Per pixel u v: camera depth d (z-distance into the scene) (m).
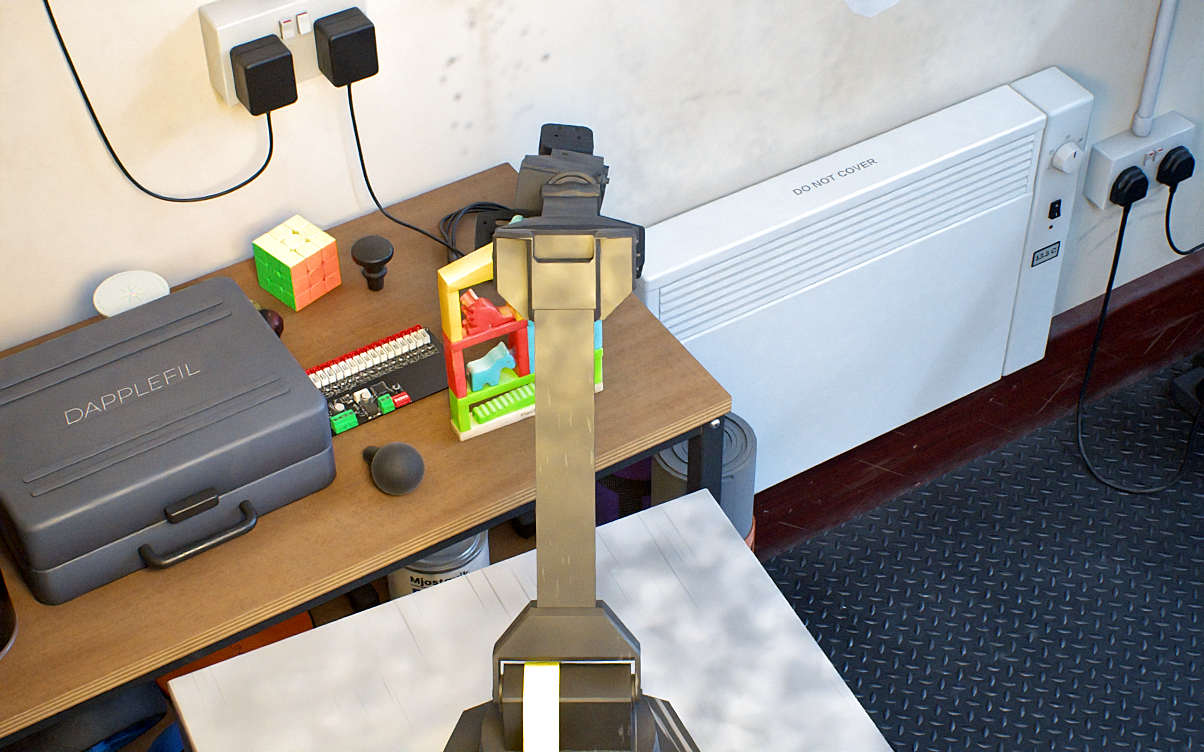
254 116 1.936
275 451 1.693
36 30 1.756
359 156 1.957
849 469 2.801
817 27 2.278
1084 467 2.950
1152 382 3.077
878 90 2.400
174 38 1.835
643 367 1.864
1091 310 2.913
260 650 1.611
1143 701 2.647
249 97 1.825
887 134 2.410
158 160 1.907
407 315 1.919
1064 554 2.831
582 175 1.620
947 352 2.627
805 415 2.542
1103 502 2.900
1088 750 2.592
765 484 2.587
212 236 1.996
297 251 1.901
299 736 1.550
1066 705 2.644
